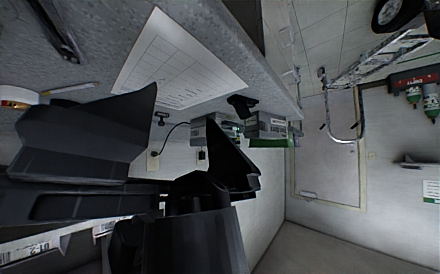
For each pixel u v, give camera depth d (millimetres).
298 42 1094
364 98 1751
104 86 260
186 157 810
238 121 655
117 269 78
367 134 1722
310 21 887
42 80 222
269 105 396
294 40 461
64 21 111
